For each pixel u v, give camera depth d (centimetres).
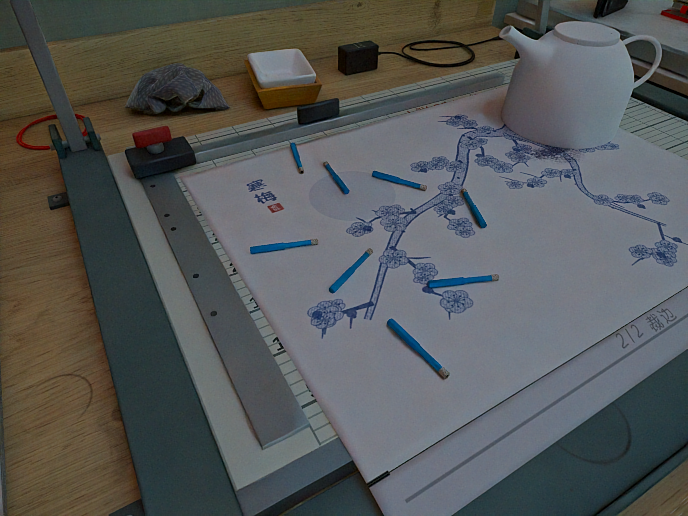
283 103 72.0
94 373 38.1
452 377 35.4
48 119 69.1
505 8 105.2
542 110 58.9
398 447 31.6
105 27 70.2
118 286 41.0
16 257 47.9
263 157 58.1
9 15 64.0
